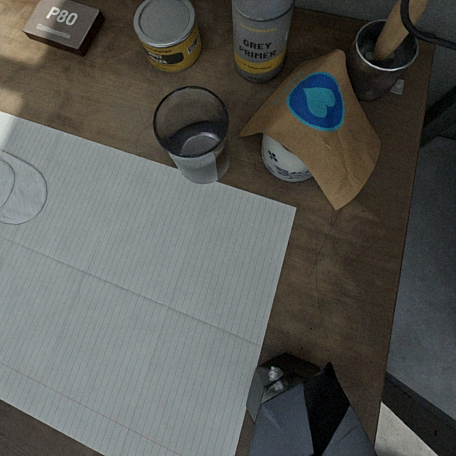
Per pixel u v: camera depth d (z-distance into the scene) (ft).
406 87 1.697
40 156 1.811
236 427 1.343
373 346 1.376
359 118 1.540
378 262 1.469
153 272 1.561
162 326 1.486
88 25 1.945
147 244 1.603
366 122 1.568
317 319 1.429
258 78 1.752
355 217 1.536
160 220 1.631
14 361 1.512
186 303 1.504
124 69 1.923
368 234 1.508
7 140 1.865
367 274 1.459
